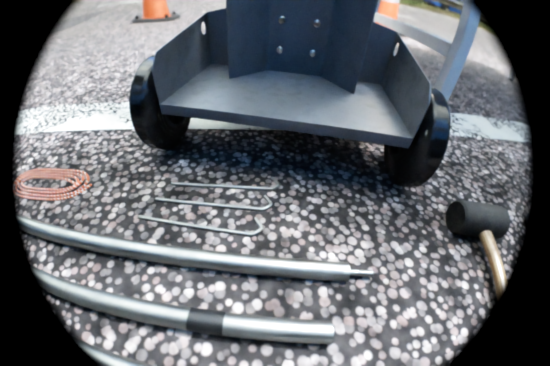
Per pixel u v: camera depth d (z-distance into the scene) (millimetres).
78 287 238
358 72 431
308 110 389
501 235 324
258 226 352
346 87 470
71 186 383
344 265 290
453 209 360
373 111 404
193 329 227
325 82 501
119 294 245
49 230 289
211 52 537
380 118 385
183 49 416
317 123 356
